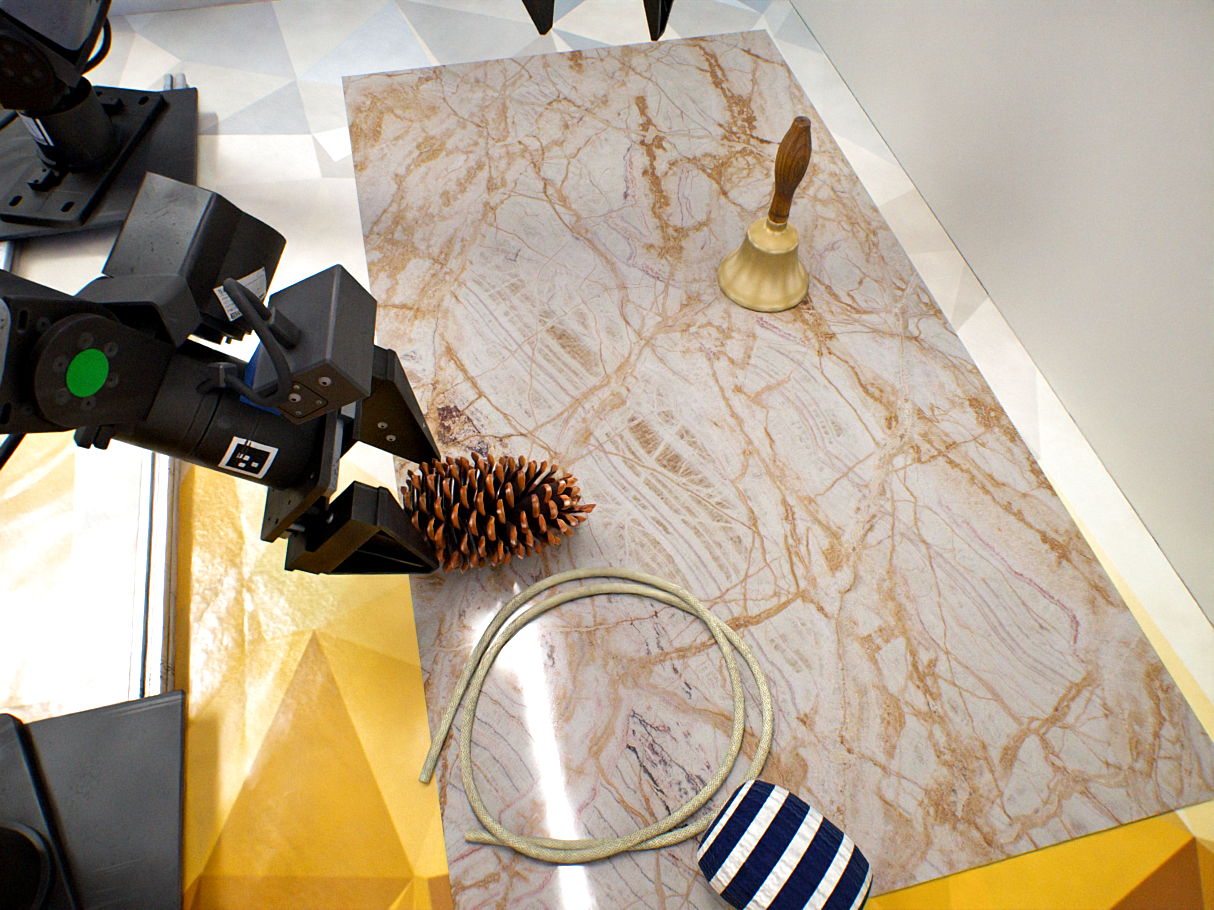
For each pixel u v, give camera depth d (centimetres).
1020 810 51.4
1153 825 51.3
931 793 51.8
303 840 49.4
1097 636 57.8
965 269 77.4
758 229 70.8
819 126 88.2
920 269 77.2
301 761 51.9
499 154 84.1
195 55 92.1
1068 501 63.9
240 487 62.4
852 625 57.7
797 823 45.4
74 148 74.0
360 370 40.8
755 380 69.2
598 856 48.3
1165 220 56.2
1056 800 51.8
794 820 45.5
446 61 92.9
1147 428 60.9
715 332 72.0
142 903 45.1
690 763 52.3
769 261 70.8
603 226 78.8
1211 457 56.1
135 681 52.2
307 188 80.8
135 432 41.7
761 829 44.9
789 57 95.4
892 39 82.7
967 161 75.0
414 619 57.2
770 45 96.2
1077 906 48.8
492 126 86.5
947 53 74.9
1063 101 62.9
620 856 49.3
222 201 40.6
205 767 51.5
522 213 79.5
